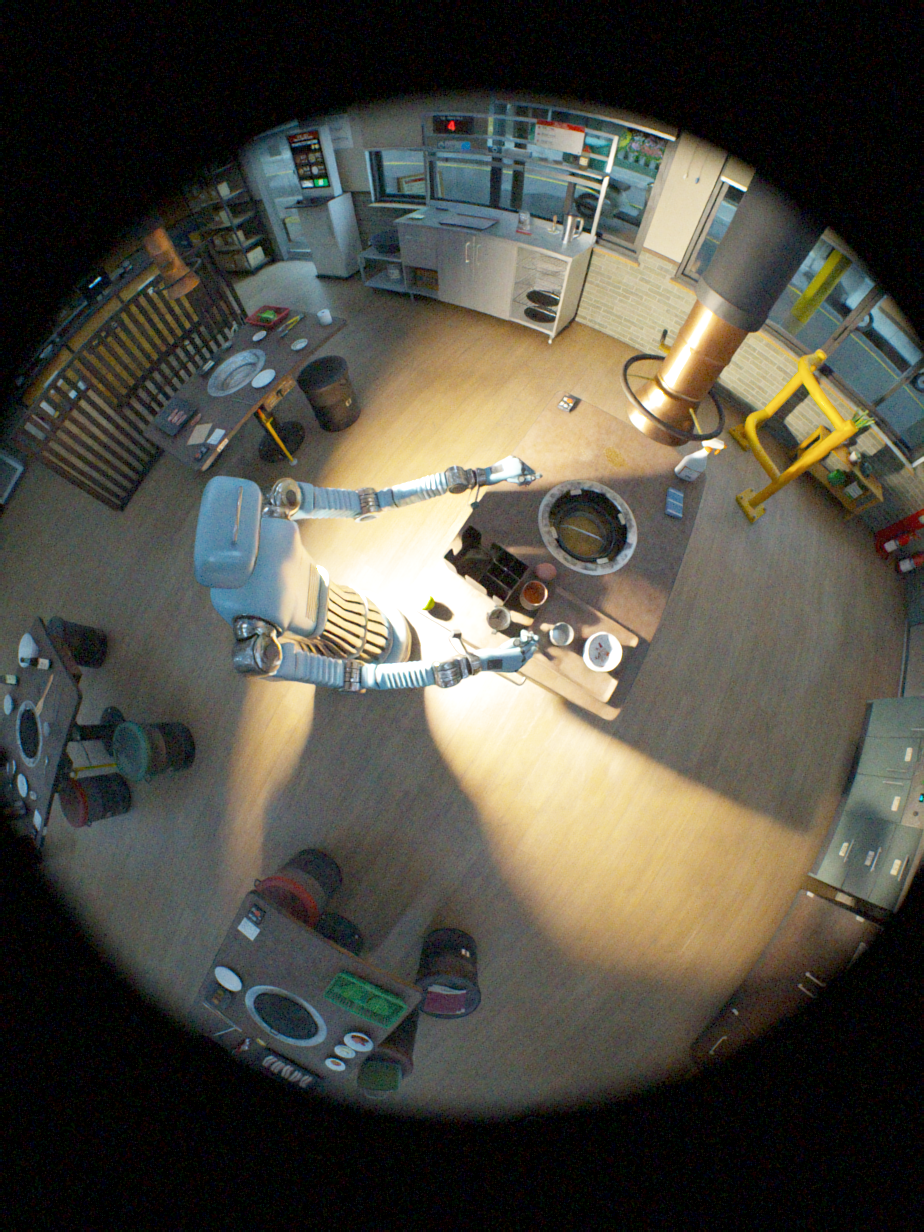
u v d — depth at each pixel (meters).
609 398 2.370
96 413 1.480
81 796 1.197
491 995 1.418
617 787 1.763
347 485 2.138
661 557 1.298
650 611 1.248
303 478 2.150
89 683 1.768
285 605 0.745
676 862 1.643
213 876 1.532
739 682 1.902
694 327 0.452
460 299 2.414
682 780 1.767
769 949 1.376
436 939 1.439
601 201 1.411
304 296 2.720
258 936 0.906
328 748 1.781
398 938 1.518
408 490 1.060
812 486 2.307
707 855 1.645
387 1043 1.011
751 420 1.927
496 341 2.491
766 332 1.695
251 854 1.598
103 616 1.894
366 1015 0.836
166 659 1.849
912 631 1.957
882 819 1.216
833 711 1.850
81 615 1.886
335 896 1.569
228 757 1.734
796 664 1.932
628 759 1.800
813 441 2.137
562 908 1.586
